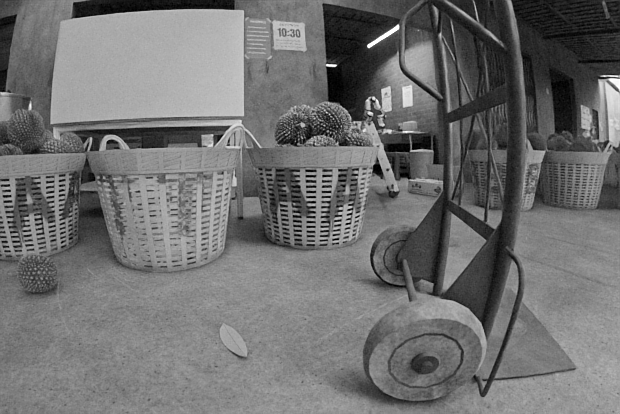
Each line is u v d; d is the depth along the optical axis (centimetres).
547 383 26.6
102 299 71.8
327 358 51.0
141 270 96.7
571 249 78.9
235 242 135.4
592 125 468.9
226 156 105.6
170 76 167.6
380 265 82.0
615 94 550.2
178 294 80.5
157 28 163.3
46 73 227.8
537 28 368.7
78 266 93.6
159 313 68.4
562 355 30.7
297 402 38.8
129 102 163.5
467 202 207.6
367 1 294.3
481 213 165.5
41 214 98.9
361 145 126.6
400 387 35.2
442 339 32.9
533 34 377.9
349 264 103.6
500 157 161.3
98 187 97.2
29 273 63.7
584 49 367.7
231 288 86.3
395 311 37.9
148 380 42.3
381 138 507.9
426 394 33.3
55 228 103.2
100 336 53.8
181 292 82.0
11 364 35.1
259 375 46.5
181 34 166.8
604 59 364.8
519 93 30.2
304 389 42.1
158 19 162.9
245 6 266.5
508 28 29.3
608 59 352.7
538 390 26.3
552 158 154.2
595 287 47.5
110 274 90.4
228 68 174.5
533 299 55.4
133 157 85.3
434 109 428.6
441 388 32.5
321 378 44.9
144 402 36.3
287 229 127.8
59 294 69.8
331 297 78.6
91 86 157.3
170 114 169.3
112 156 85.4
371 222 166.3
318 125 124.6
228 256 116.0
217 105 174.8
